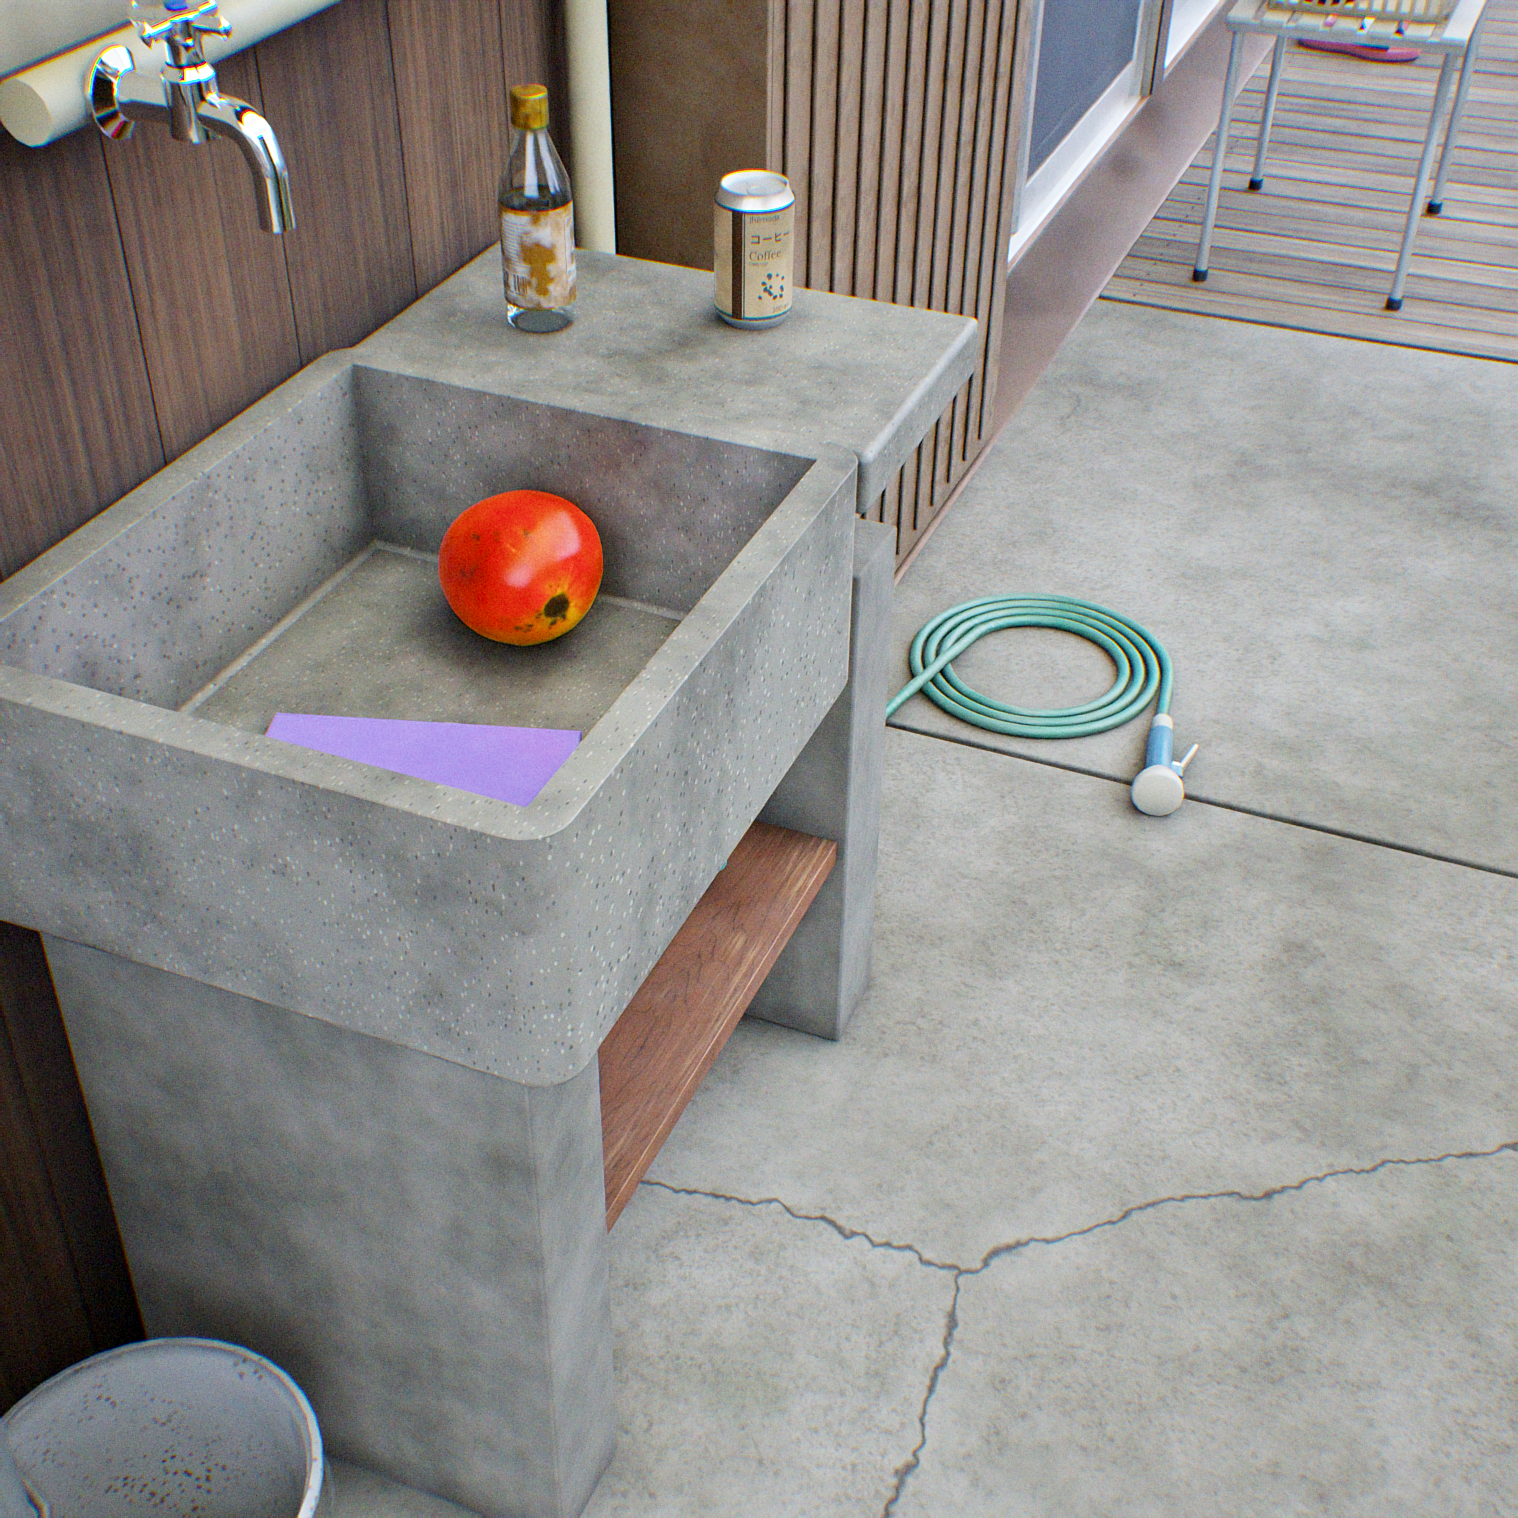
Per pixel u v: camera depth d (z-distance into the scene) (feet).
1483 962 7.139
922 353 5.396
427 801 3.747
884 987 7.005
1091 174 13.347
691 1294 5.931
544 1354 4.805
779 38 6.346
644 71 6.487
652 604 5.307
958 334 5.496
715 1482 5.432
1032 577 9.245
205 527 4.827
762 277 5.397
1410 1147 6.430
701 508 5.072
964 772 8.026
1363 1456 5.525
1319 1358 5.777
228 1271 5.168
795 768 6.172
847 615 5.068
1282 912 7.347
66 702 3.997
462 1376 5.005
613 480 5.133
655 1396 5.648
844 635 5.086
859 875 6.499
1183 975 7.068
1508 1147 6.436
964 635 8.766
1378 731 8.272
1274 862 7.580
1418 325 11.437
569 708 4.945
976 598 9.094
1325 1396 5.675
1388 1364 5.765
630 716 3.975
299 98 5.016
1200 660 8.692
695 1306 5.896
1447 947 7.201
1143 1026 6.859
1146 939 7.220
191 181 4.701
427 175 5.650
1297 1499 5.416
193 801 3.958
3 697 4.012
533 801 3.749
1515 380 10.895
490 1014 3.964
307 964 4.107
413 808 3.729
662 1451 5.507
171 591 4.762
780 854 6.212
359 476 5.421
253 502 4.988
